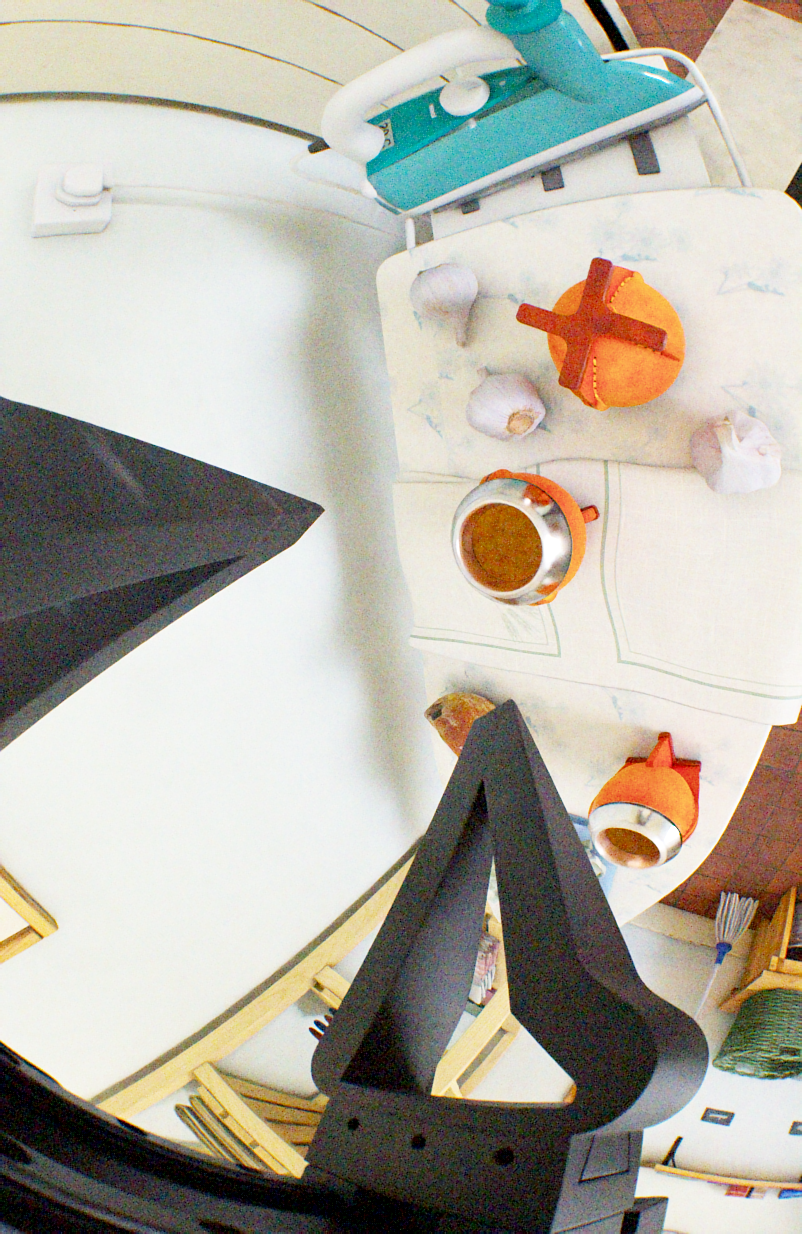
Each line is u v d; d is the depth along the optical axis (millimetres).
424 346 357
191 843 524
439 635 477
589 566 344
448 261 305
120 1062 386
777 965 781
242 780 586
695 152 156
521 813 61
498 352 319
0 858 309
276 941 676
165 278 366
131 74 164
